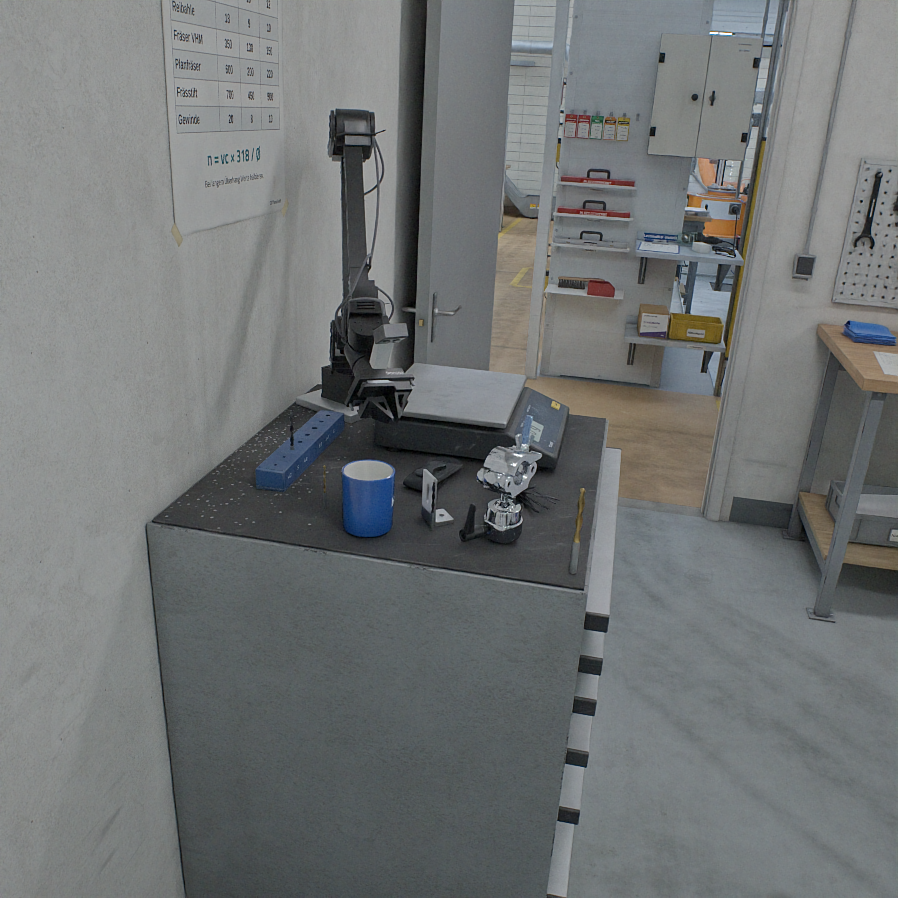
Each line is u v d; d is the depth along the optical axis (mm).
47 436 1011
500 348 6006
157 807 1409
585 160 4935
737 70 4327
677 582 3099
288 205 1637
